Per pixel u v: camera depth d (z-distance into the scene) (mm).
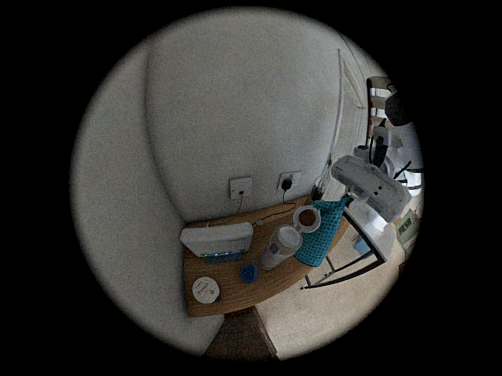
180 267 200
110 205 53
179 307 87
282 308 449
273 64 153
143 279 61
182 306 98
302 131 322
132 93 58
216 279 195
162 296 72
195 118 194
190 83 136
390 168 60
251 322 164
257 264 247
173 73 100
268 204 484
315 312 308
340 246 942
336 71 165
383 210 58
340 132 886
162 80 98
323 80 201
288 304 476
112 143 54
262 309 464
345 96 574
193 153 241
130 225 87
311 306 386
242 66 145
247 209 445
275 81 190
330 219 146
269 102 229
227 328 132
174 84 120
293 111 265
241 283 192
